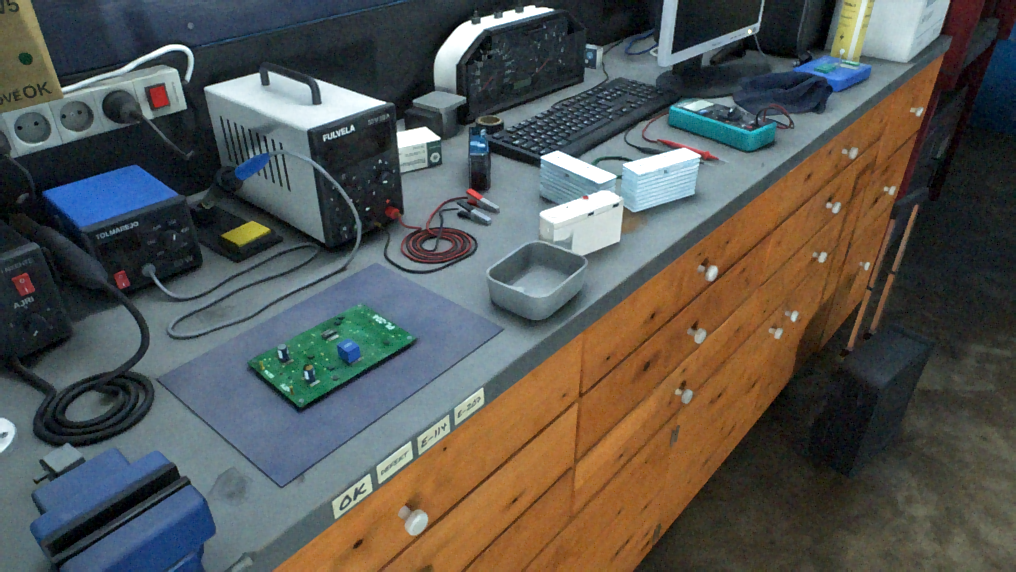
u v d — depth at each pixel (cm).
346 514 64.7
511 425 82.1
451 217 103.2
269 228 97.0
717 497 175.0
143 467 50.3
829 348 223.2
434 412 69.8
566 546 110.2
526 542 97.9
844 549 162.5
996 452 186.8
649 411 116.1
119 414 68.5
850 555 161.2
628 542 134.3
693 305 113.3
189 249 89.6
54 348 78.3
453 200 107.7
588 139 123.6
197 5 99.9
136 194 87.4
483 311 83.8
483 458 80.0
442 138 128.2
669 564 159.5
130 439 66.9
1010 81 360.8
